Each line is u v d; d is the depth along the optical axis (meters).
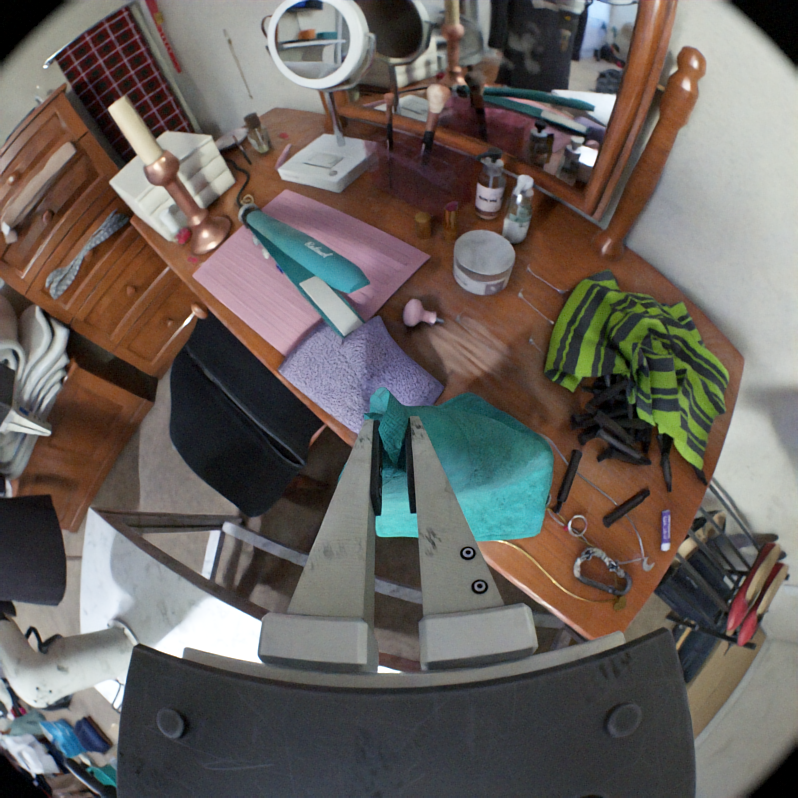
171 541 1.073
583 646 0.050
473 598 0.064
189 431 0.650
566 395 0.330
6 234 0.343
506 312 0.361
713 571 0.609
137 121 0.208
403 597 0.844
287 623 0.060
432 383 0.328
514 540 0.297
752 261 0.227
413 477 0.097
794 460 0.305
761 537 0.484
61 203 0.467
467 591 0.066
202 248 0.426
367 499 0.090
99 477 1.132
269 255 0.413
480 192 0.358
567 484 0.297
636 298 0.323
